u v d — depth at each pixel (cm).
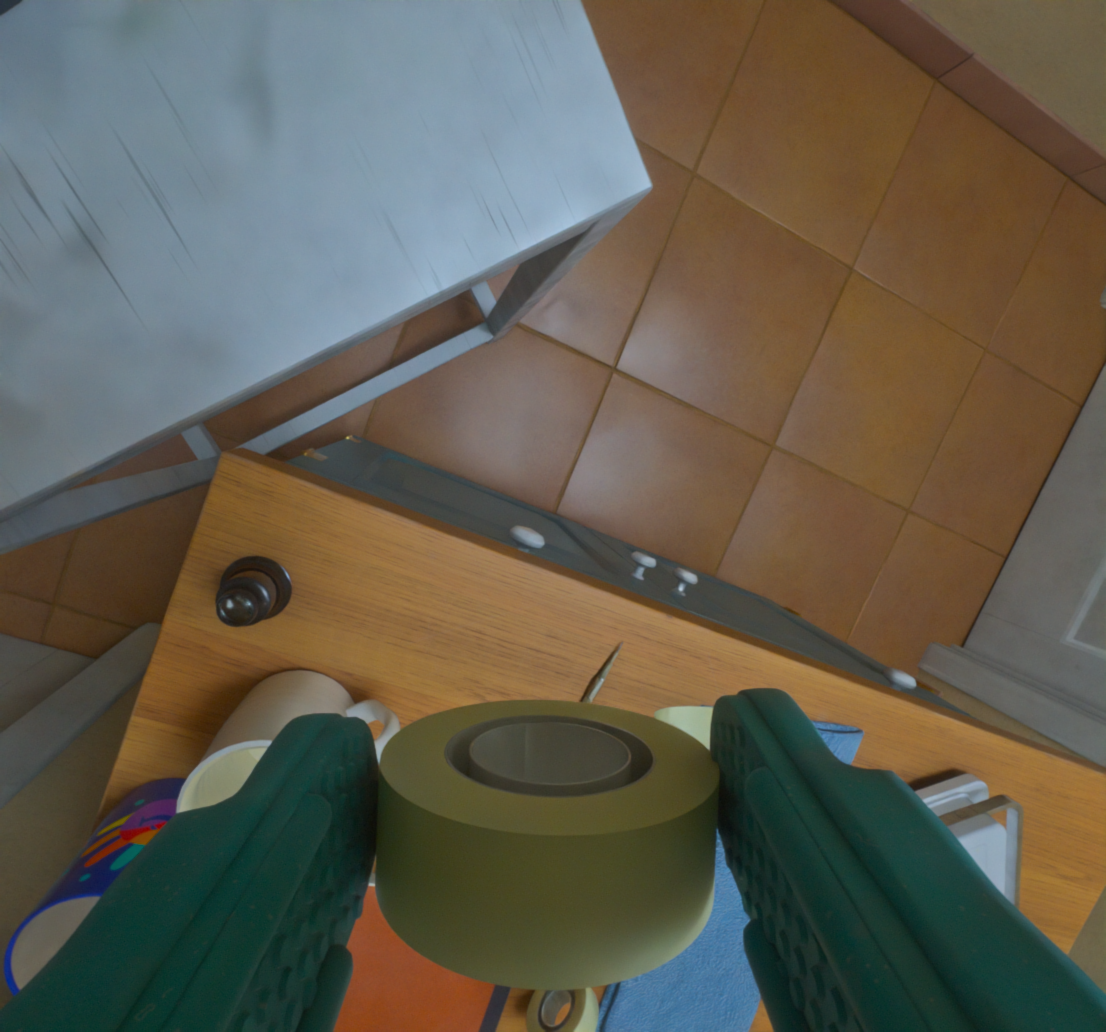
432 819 7.7
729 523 133.4
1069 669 128.9
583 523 126.5
